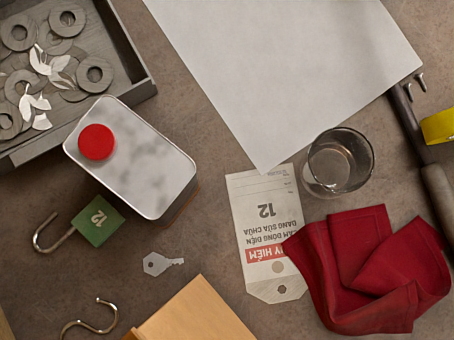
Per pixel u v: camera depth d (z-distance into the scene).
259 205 0.972
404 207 0.976
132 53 0.986
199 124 0.982
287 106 0.985
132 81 0.982
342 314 0.957
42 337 0.954
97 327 0.956
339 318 0.933
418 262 0.966
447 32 0.997
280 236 0.969
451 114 0.882
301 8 0.997
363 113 0.986
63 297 0.959
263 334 0.958
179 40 0.991
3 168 0.942
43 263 0.962
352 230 0.968
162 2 0.995
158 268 0.962
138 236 0.967
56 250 0.964
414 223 0.963
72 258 0.963
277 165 0.977
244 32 0.993
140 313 0.958
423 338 0.961
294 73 0.989
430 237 0.961
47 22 0.979
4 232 0.965
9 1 0.983
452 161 0.982
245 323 0.959
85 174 0.973
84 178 0.973
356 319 0.928
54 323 0.956
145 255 0.965
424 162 0.963
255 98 0.985
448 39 0.997
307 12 0.997
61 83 0.972
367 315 0.928
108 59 0.978
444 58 0.994
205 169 0.976
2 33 0.971
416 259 0.966
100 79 0.976
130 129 0.788
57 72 0.975
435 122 0.898
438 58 0.994
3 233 0.965
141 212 0.780
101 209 0.951
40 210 0.968
